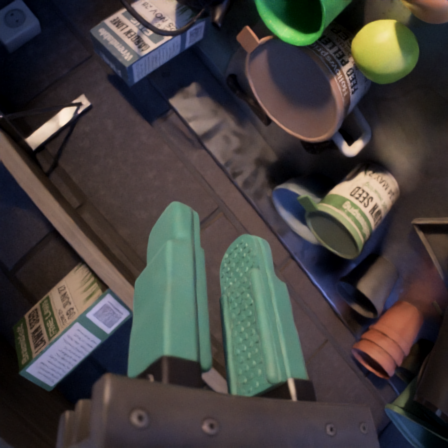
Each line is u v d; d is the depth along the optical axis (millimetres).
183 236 128
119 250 644
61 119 595
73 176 616
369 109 436
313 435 88
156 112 664
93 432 63
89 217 626
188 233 130
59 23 598
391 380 832
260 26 473
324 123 400
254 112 638
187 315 104
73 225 387
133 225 652
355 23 352
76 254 618
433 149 395
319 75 348
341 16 358
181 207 138
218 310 705
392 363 655
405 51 287
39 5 583
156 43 506
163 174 669
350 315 781
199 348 100
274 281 141
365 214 466
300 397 106
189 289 112
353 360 818
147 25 387
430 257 524
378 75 314
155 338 100
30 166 401
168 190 673
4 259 575
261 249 153
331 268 762
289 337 125
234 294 151
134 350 111
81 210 626
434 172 419
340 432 94
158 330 100
